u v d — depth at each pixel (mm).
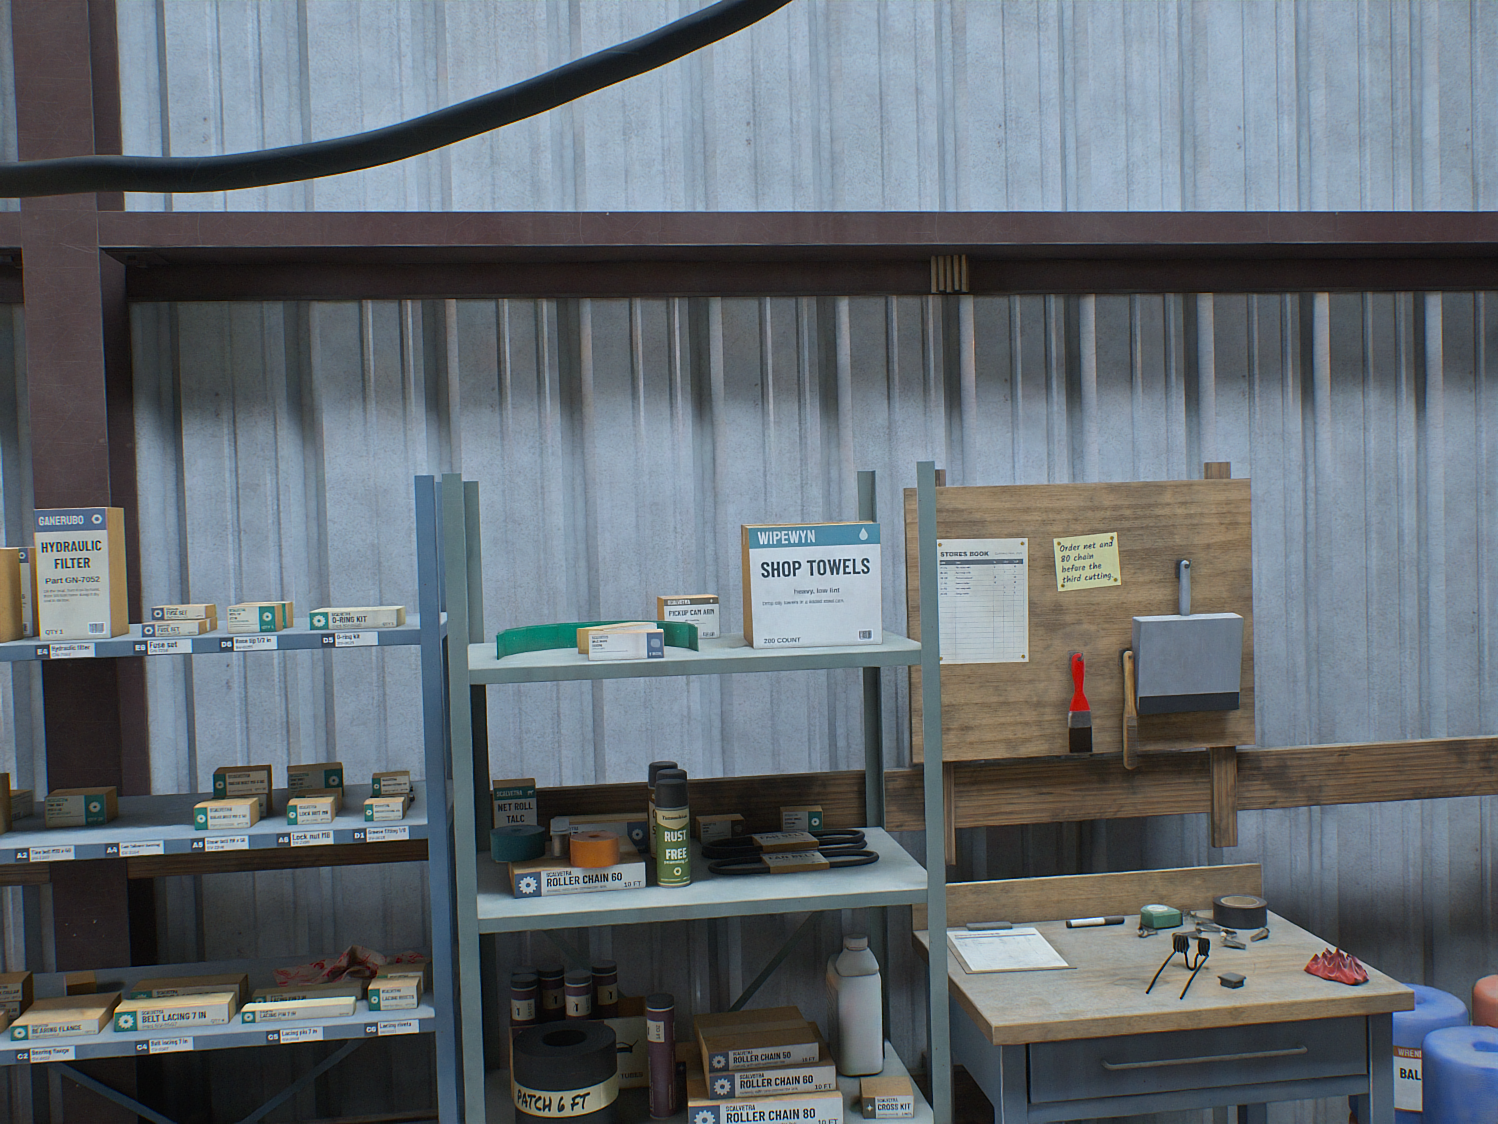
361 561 3274
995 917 3268
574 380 3361
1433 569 3668
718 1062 2792
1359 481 3610
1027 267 3468
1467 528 3655
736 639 3006
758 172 3380
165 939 3239
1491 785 3466
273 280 3224
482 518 3309
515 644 2821
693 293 3351
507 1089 3015
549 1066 2713
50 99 2965
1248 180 3550
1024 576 3251
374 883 3300
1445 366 3633
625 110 3332
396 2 3253
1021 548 3248
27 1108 3208
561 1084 2713
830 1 3410
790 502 3409
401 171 3266
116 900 3030
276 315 3232
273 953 3273
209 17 3197
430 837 2645
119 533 2688
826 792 3237
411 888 3312
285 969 2962
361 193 3255
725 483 3388
